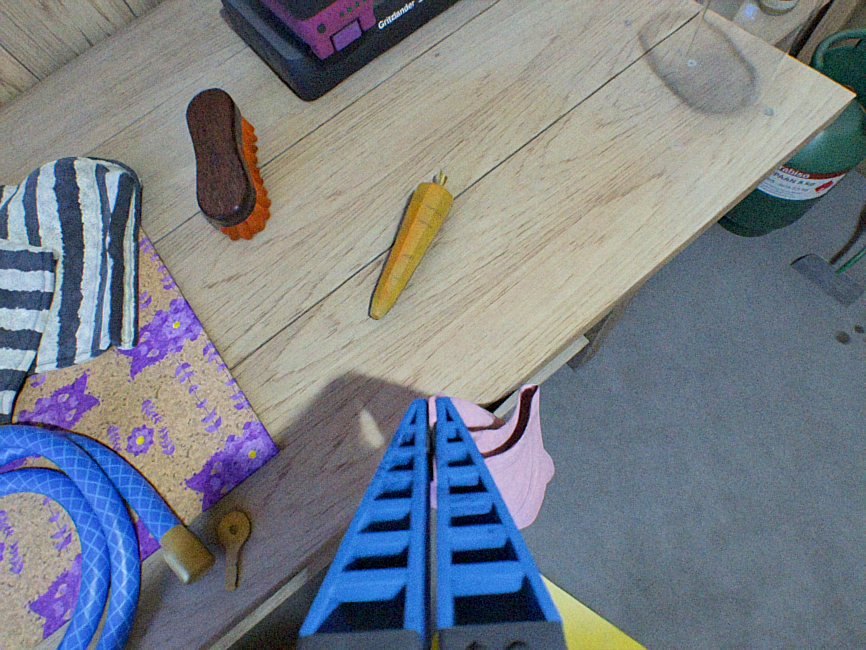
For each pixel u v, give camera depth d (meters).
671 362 1.186
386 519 0.112
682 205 0.376
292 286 0.400
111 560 0.317
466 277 0.380
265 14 0.454
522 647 0.079
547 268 0.373
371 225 0.410
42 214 0.428
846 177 1.296
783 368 1.144
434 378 0.354
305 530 0.328
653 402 1.158
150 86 0.515
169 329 0.396
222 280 0.412
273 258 0.412
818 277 1.187
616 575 1.040
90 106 0.517
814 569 0.993
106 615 0.326
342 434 0.349
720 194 0.375
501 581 0.093
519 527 0.390
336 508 0.331
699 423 1.127
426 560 0.106
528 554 0.095
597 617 1.006
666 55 0.432
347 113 0.460
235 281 0.409
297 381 0.369
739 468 1.081
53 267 0.412
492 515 0.111
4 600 0.335
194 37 0.534
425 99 0.453
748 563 1.013
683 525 1.056
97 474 0.332
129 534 0.324
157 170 0.469
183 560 0.306
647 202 0.382
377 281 0.390
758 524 1.036
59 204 0.431
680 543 1.044
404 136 0.440
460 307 0.372
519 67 0.451
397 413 0.349
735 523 1.043
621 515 1.080
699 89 0.414
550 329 0.355
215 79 0.504
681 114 0.407
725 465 1.087
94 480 0.328
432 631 1.051
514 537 0.099
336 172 0.436
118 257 0.407
